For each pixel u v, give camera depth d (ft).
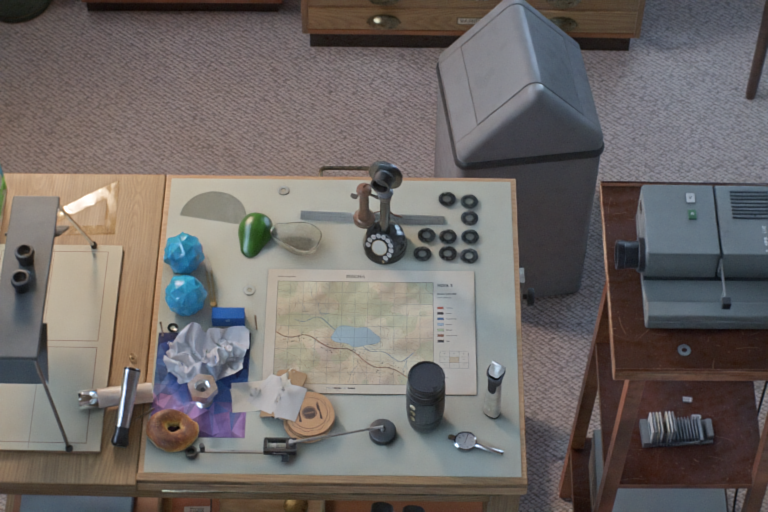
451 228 13.521
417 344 12.910
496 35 15.097
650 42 18.652
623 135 17.923
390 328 12.987
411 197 13.686
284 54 18.496
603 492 12.951
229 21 18.756
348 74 18.346
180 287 12.846
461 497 12.586
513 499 12.486
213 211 13.590
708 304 11.630
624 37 18.224
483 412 12.601
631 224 12.237
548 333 16.554
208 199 13.655
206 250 13.380
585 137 14.994
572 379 16.270
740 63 18.501
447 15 17.979
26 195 13.661
